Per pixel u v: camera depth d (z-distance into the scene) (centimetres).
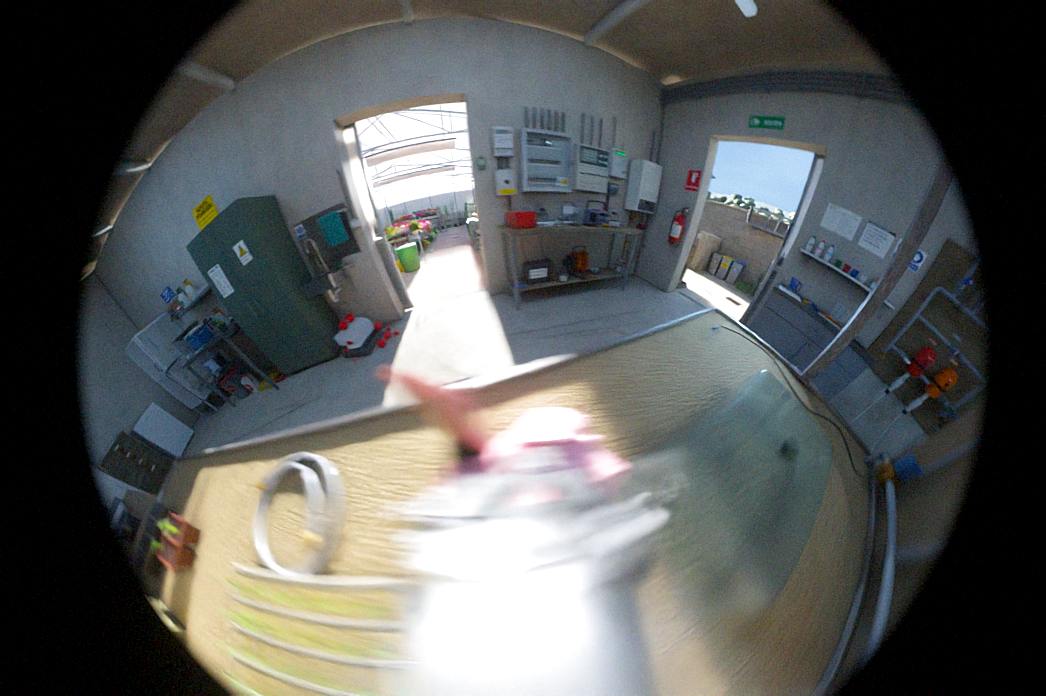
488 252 190.0
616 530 6.0
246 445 14.8
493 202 155.8
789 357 77.6
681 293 243.5
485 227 170.5
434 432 26.2
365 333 159.1
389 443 24.0
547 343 158.9
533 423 25.2
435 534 5.9
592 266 251.6
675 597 8.5
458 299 226.8
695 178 131.3
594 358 37.6
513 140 118.6
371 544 12.9
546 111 103.9
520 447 22.0
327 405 107.3
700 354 37.3
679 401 28.7
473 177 135.3
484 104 87.6
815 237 48.5
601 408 29.1
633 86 87.3
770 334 91.2
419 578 11.3
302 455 18.2
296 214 77.6
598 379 33.5
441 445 24.7
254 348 109.2
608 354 38.4
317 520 12.6
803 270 69.7
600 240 226.2
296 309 98.9
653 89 88.2
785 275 87.4
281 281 80.5
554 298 219.5
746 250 264.6
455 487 18.7
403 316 203.8
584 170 147.1
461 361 145.1
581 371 35.1
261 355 119.6
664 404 28.6
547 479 9.9
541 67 69.6
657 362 36.1
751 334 42.3
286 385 117.7
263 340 90.0
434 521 6.4
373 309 175.1
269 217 56.4
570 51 58.0
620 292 234.3
